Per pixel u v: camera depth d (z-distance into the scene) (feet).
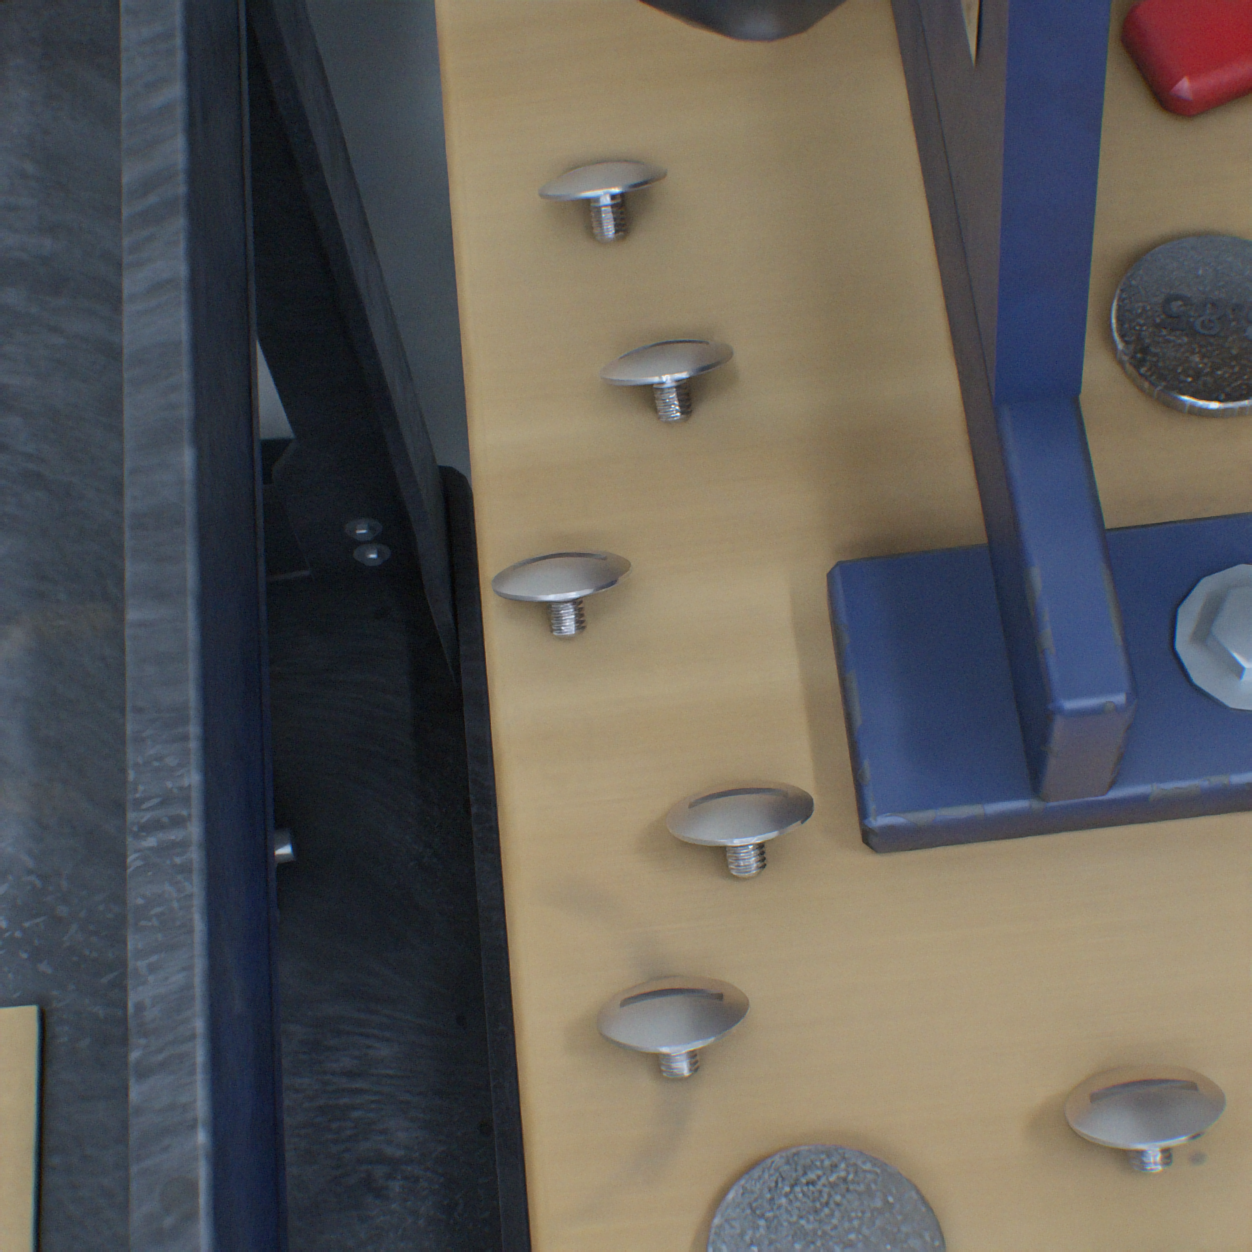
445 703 3.898
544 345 1.362
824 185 1.394
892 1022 1.185
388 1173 3.585
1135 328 1.323
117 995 1.654
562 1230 1.154
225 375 1.782
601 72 1.439
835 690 1.261
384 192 3.446
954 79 1.157
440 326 3.748
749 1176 1.144
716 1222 1.136
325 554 3.922
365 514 3.823
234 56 1.996
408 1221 3.553
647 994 1.171
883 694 1.215
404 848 3.798
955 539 1.292
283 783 3.860
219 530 1.688
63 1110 1.623
